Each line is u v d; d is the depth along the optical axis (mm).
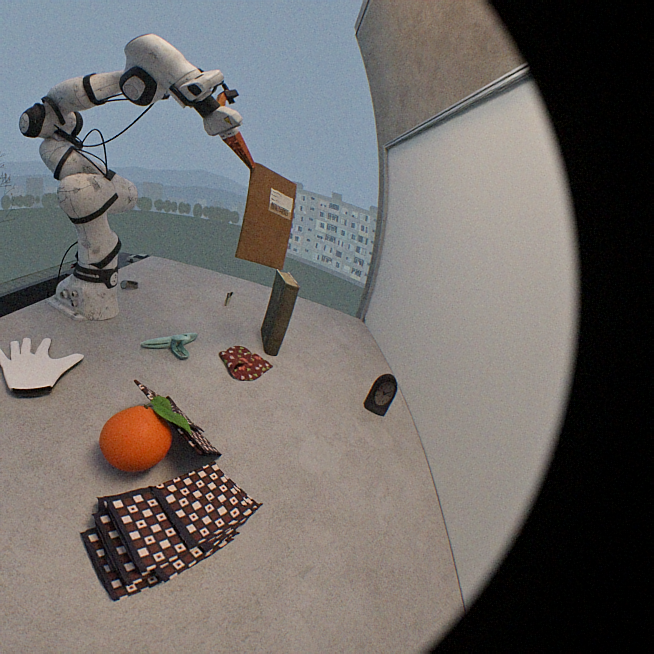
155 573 129
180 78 326
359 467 159
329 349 526
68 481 295
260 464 273
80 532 217
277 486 222
